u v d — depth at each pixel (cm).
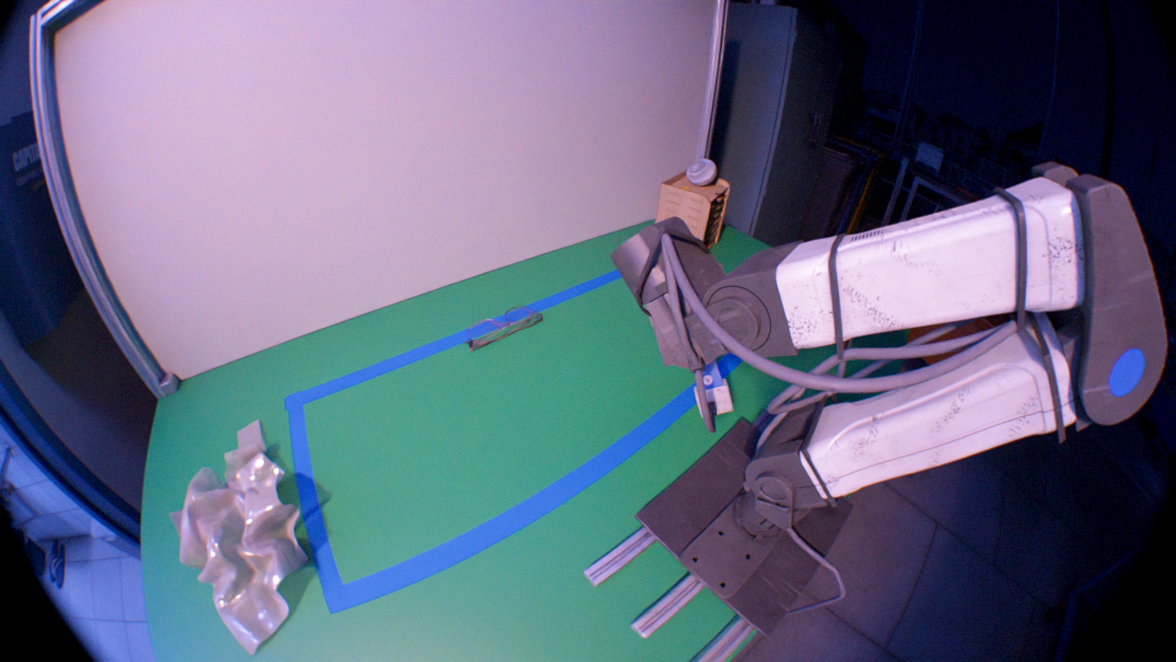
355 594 20.4
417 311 59.7
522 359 52.2
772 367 14.1
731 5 105.3
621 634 21.1
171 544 13.3
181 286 31.8
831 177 164.4
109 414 24.0
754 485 24.5
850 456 17.6
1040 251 6.7
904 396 16.0
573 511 32.9
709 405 33.9
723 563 24.6
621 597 24.6
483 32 48.1
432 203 57.5
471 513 31.5
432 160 53.9
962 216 10.8
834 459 18.5
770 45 100.8
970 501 68.5
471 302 63.0
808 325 17.9
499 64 52.6
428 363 49.7
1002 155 475.4
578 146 71.1
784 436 24.1
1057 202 5.5
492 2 46.0
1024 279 7.6
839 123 287.7
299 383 42.1
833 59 120.2
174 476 21.1
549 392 47.2
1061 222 5.3
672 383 49.4
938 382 13.9
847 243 16.7
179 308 32.3
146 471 18.5
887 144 828.1
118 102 14.6
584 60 61.7
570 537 30.2
